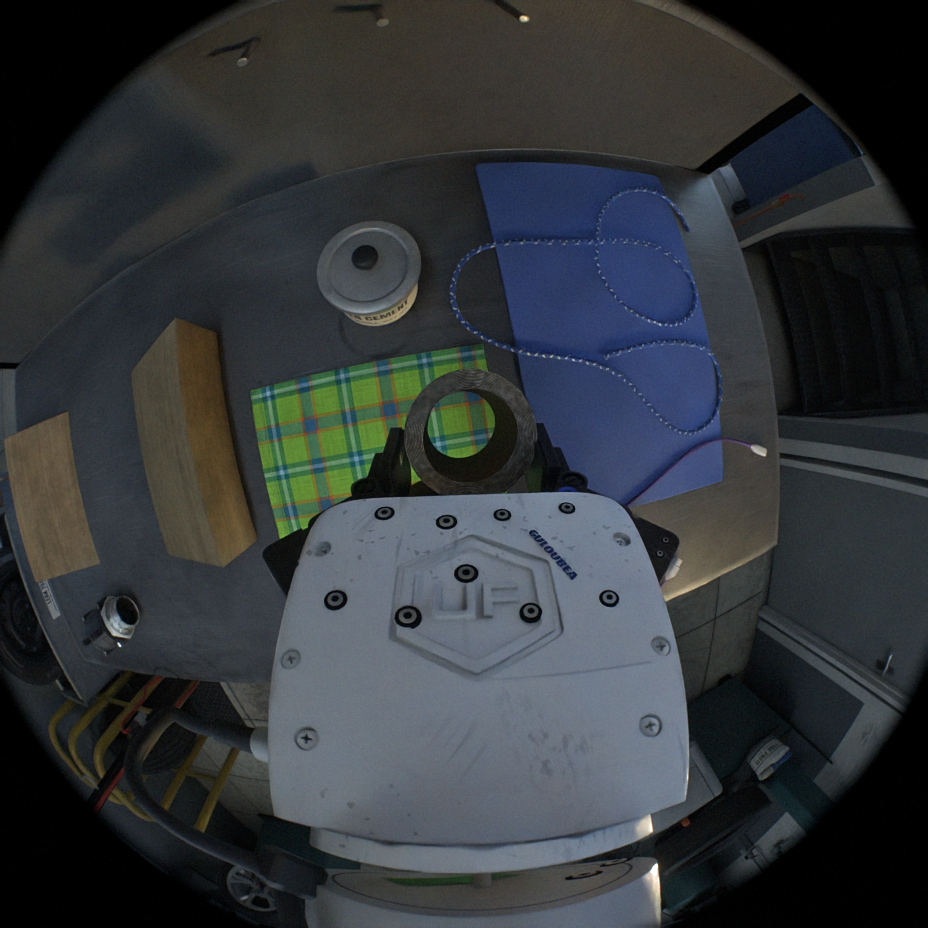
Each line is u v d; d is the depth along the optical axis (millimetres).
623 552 94
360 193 342
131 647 375
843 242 849
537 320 373
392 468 153
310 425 366
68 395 323
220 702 1326
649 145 321
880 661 582
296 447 367
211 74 109
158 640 378
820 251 932
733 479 421
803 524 1257
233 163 243
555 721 57
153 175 190
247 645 390
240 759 1385
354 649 72
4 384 957
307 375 362
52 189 91
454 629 77
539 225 360
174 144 167
